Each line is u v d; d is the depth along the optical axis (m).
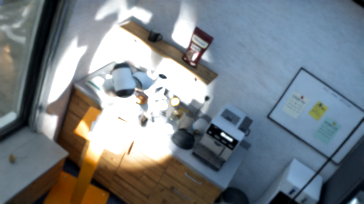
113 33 3.106
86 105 3.028
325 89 2.742
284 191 2.830
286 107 2.936
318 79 2.731
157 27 3.157
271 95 2.968
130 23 3.164
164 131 2.949
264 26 2.772
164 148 2.825
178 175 2.906
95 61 3.127
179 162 2.850
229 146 2.732
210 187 2.822
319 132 2.894
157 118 3.057
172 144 2.882
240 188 3.451
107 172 3.238
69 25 2.412
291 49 2.752
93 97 2.927
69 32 2.468
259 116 3.085
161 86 2.541
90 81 3.049
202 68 3.059
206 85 3.181
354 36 2.505
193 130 3.096
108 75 3.180
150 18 3.150
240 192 3.335
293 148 3.064
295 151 3.067
